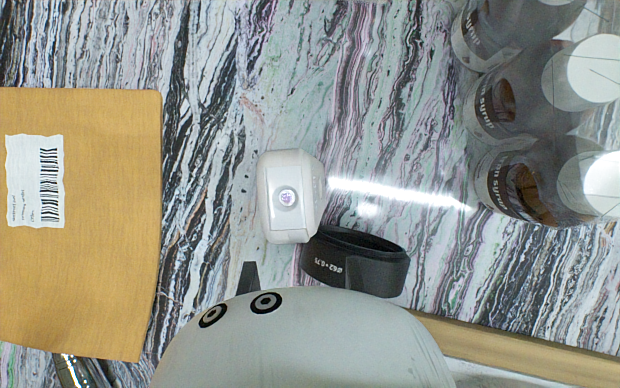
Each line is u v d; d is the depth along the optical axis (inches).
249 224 10.51
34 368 11.58
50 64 10.67
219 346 2.78
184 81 10.34
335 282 7.68
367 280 7.57
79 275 10.83
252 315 2.98
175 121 10.46
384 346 2.75
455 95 9.68
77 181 10.75
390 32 9.70
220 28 10.12
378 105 9.89
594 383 9.40
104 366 11.34
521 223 9.80
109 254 10.78
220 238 10.63
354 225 10.23
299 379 2.41
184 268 10.82
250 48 10.08
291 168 4.79
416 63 9.70
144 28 10.32
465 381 9.44
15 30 10.69
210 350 2.78
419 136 9.86
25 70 10.76
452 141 9.79
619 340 9.81
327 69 9.94
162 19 10.25
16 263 11.14
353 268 4.26
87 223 10.83
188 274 10.82
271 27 9.98
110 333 10.22
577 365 9.40
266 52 10.05
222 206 10.55
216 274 10.74
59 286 10.86
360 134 10.00
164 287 10.93
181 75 10.33
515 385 9.02
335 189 10.19
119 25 10.38
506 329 10.07
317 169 6.72
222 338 2.84
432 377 2.72
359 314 2.98
